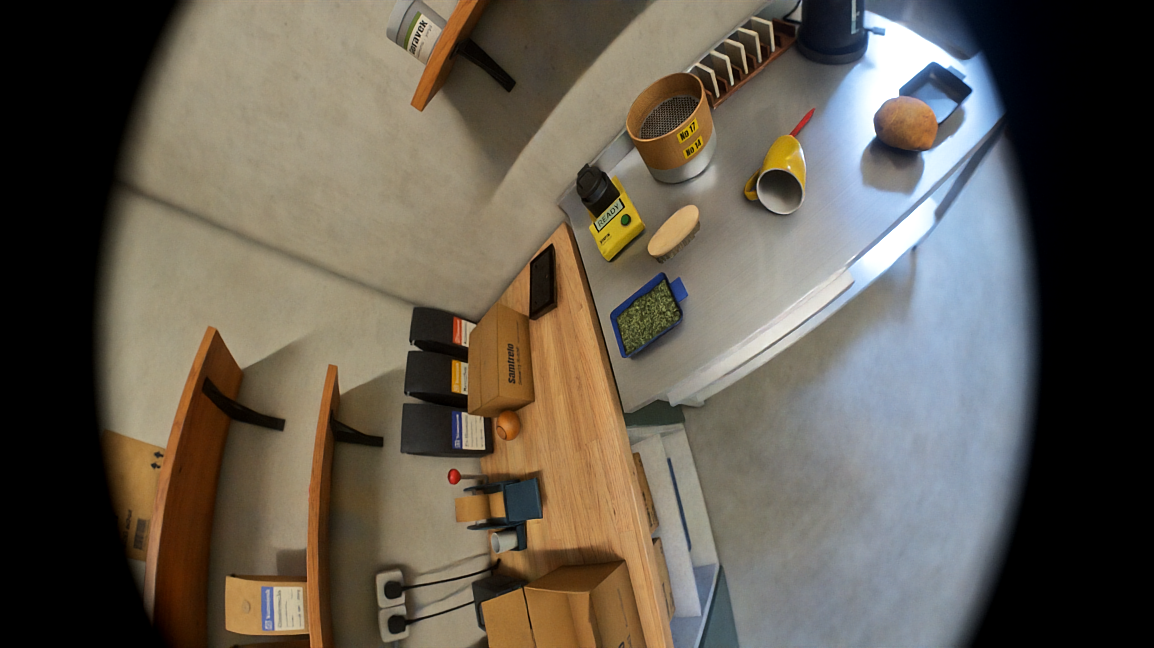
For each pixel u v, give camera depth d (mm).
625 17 347
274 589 167
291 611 174
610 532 430
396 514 535
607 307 563
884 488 400
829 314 582
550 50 389
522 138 540
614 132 573
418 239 671
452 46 232
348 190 462
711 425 1044
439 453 663
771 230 320
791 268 289
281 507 294
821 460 635
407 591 451
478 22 311
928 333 339
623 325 505
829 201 242
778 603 581
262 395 337
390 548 477
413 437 607
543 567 525
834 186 234
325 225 493
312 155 348
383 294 774
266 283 405
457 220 670
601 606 297
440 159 514
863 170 191
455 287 880
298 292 496
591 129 558
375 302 736
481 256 806
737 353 374
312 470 296
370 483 514
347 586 342
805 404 738
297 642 166
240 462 242
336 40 217
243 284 338
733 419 972
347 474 471
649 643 303
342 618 293
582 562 454
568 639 384
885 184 163
